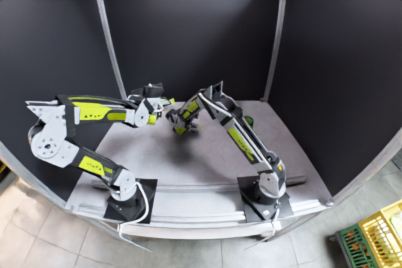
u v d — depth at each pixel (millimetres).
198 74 1012
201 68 983
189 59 944
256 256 839
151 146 775
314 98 579
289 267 727
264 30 792
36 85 384
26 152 347
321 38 467
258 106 1056
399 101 205
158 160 696
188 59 944
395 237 329
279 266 749
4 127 272
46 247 812
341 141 430
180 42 871
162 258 877
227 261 839
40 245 811
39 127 202
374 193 967
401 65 184
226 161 670
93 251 870
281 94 882
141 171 646
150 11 741
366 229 535
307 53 579
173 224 457
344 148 414
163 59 943
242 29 802
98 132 796
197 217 453
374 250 418
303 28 564
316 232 875
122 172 397
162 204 519
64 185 505
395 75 206
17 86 309
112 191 438
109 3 687
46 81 427
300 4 532
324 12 408
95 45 717
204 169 642
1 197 1096
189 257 882
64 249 838
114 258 850
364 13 248
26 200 1138
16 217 955
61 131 218
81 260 797
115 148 771
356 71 336
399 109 207
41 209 1090
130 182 432
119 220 432
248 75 1001
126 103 389
